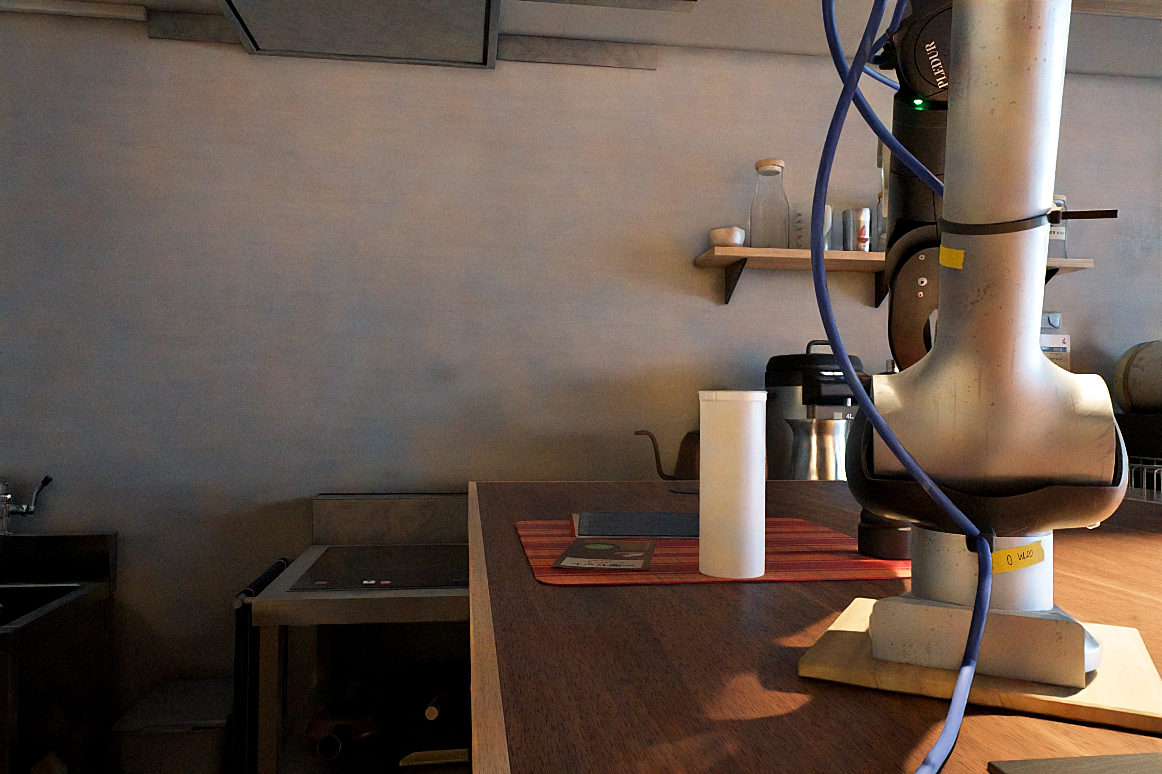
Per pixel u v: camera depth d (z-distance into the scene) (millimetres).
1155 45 2059
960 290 392
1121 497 402
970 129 365
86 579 1843
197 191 1928
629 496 1160
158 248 1914
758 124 2115
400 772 1439
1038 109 353
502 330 2017
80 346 1888
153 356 1908
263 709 1357
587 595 567
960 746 322
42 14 1890
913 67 535
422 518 1895
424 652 1978
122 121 1909
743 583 609
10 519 1837
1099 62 2164
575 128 2051
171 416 1911
